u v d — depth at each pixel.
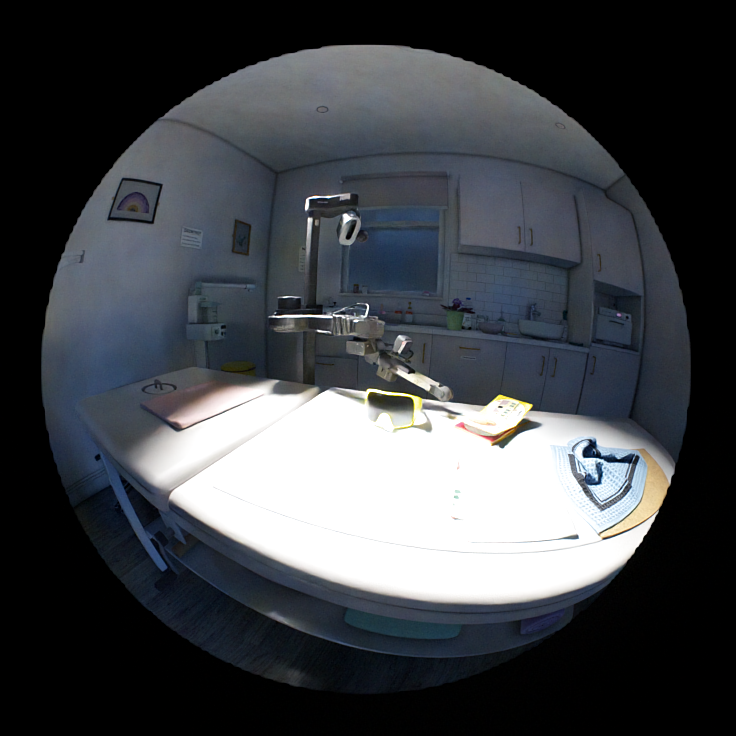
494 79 0.580
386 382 1.854
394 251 2.167
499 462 0.439
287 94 0.984
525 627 0.305
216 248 1.765
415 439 0.536
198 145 1.197
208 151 1.322
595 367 1.397
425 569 0.226
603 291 1.546
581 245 1.397
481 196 1.556
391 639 0.399
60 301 0.575
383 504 0.337
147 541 0.577
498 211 1.547
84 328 0.828
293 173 2.172
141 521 0.832
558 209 1.388
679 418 0.615
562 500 0.293
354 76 0.845
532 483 0.357
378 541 0.269
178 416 0.524
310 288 0.946
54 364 0.589
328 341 1.917
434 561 0.237
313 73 0.775
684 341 0.582
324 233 2.222
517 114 0.923
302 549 0.249
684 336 0.574
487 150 1.559
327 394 0.803
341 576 0.221
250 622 0.540
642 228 0.895
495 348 1.599
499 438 0.520
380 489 0.371
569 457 0.416
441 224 1.982
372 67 0.737
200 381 0.847
